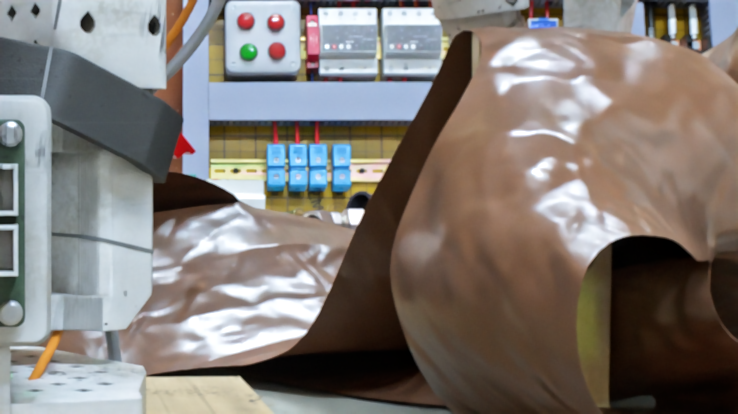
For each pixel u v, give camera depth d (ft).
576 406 1.147
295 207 8.546
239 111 8.462
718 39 8.248
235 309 1.830
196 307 1.831
